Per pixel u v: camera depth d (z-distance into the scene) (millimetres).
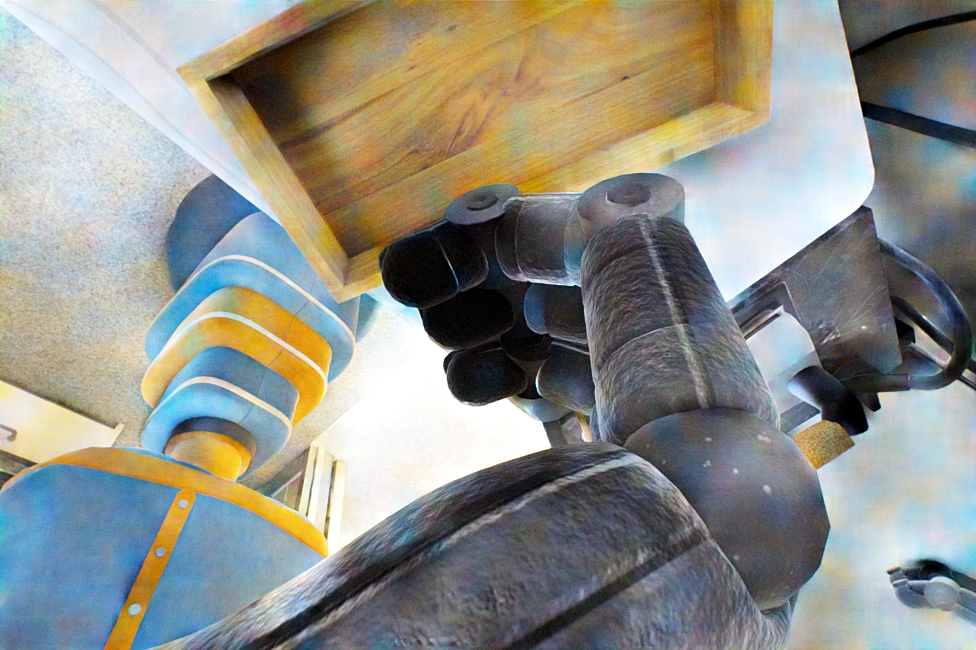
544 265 75
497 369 104
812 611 503
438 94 265
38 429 1250
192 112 256
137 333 1294
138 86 244
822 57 303
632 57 272
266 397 713
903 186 550
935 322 583
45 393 1354
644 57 273
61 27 223
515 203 77
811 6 282
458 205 84
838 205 379
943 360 554
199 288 778
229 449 650
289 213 250
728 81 277
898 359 550
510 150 292
